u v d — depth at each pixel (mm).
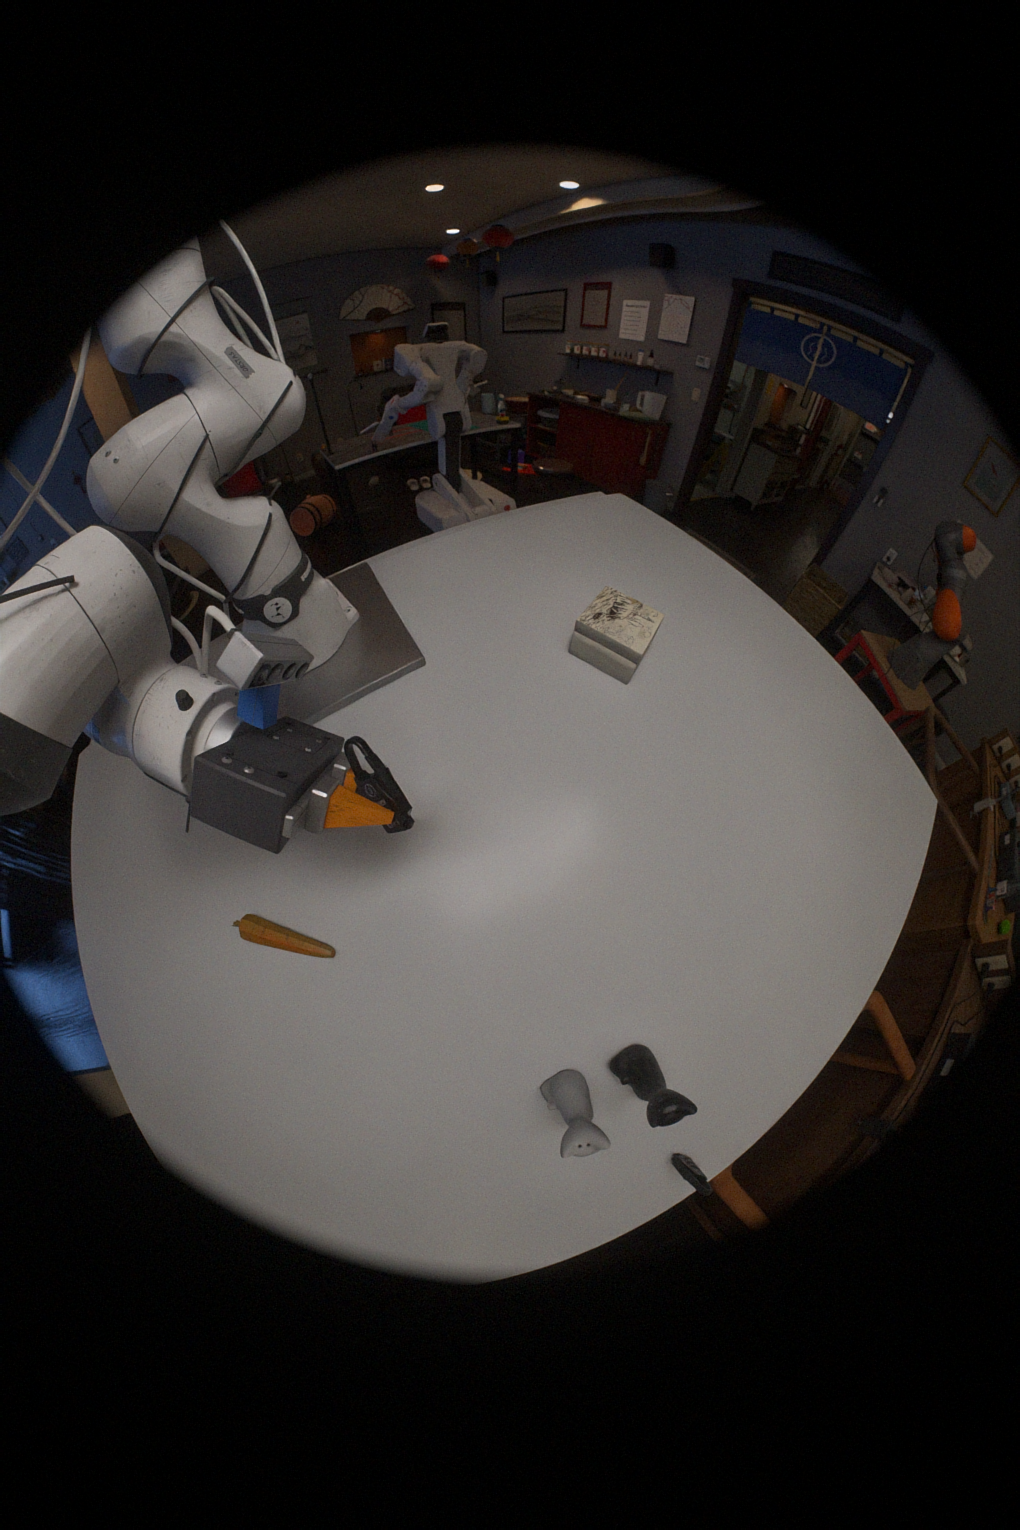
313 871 310
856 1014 181
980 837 389
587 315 1754
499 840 338
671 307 1222
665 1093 138
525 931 290
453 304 2268
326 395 2591
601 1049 222
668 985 253
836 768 372
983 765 519
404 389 2692
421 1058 215
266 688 180
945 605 590
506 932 289
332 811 180
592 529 659
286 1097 162
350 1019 230
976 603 704
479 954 277
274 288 1126
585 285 1481
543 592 537
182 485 167
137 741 129
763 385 1771
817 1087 337
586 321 1816
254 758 158
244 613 328
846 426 3230
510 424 1874
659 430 2074
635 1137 156
